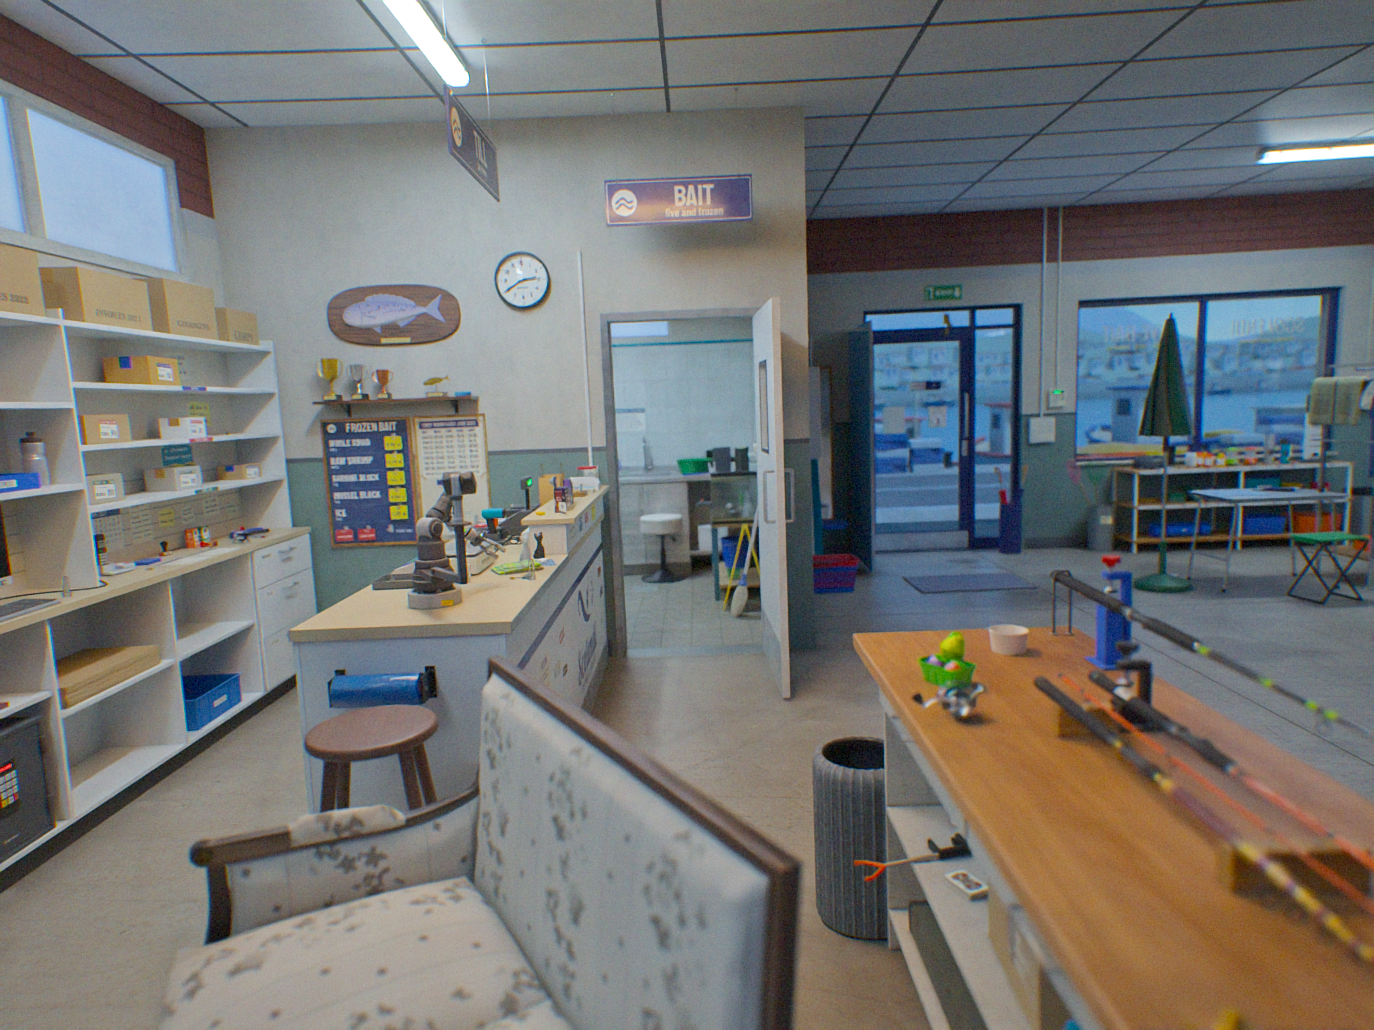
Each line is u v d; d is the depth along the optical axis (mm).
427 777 2401
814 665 5001
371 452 5188
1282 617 5664
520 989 1542
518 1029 1419
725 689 4646
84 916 2796
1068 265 8056
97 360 3983
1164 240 8023
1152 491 8320
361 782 2653
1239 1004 919
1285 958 989
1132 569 7280
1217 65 4670
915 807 2367
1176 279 8067
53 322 3362
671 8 3669
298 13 3615
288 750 4069
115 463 4069
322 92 4479
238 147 4979
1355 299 8082
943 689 1891
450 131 3265
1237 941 1019
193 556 4213
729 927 1097
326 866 1846
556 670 3446
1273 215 7991
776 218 5007
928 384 8297
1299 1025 889
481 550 3386
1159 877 1151
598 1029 1409
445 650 2598
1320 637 5207
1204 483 8307
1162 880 1144
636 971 1301
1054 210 7994
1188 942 1019
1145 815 1314
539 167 4980
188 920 2737
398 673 2547
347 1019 1442
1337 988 941
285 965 1551
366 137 4966
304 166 4989
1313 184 7697
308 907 1831
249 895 1785
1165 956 995
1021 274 8068
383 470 5201
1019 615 5938
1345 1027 886
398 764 2645
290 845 1833
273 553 4720
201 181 4920
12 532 3468
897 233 8028
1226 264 8048
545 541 3704
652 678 4883
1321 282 8064
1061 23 4017
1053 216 8001
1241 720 3983
